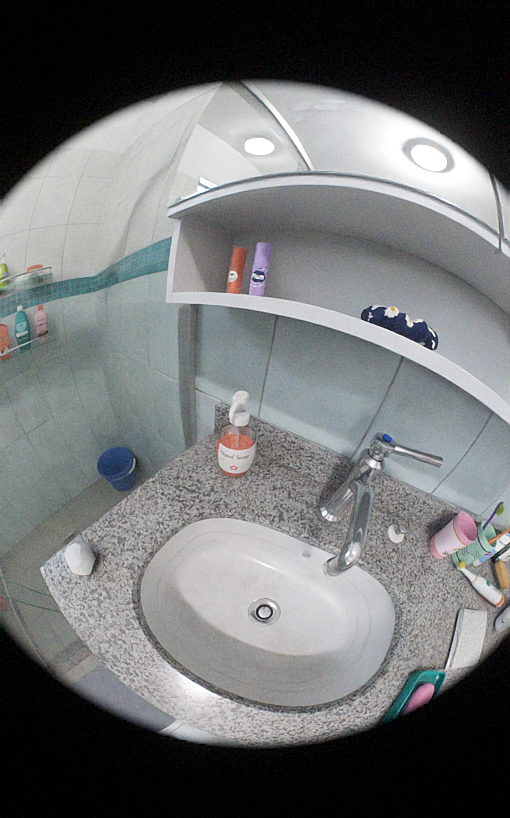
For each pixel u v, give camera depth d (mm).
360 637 137
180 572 257
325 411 304
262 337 303
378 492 287
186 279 207
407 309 168
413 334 115
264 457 388
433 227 57
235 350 341
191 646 125
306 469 351
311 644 160
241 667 110
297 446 338
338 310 218
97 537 171
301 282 223
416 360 111
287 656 139
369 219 100
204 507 271
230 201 119
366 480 216
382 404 250
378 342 123
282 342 290
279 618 217
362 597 207
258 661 129
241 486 319
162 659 62
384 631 114
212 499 286
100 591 109
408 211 58
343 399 279
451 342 149
